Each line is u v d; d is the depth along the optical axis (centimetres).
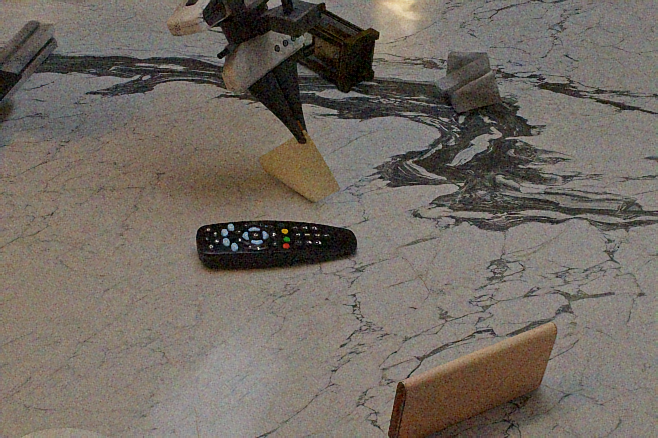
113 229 123.8
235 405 104.3
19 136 136.9
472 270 123.4
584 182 139.3
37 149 135.0
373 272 121.6
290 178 131.0
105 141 137.6
